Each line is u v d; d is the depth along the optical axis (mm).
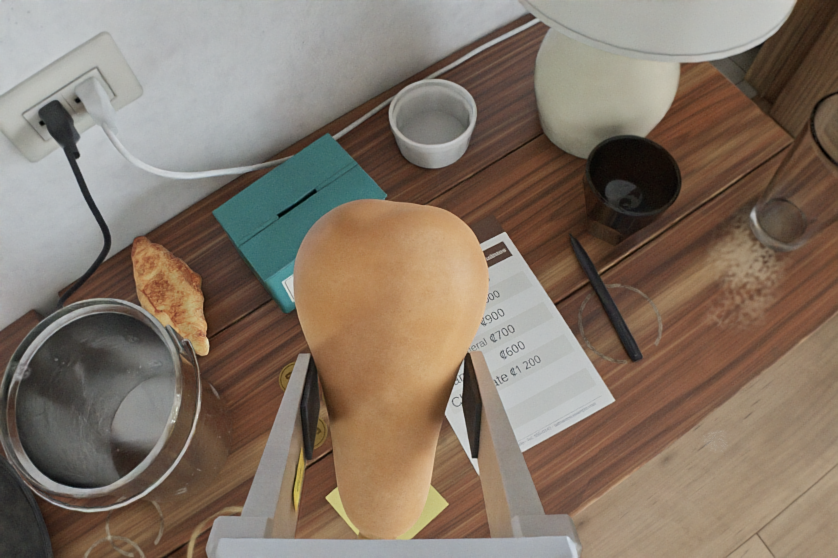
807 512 1234
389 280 184
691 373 530
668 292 557
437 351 194
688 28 368
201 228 644
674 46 381
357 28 575
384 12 575
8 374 446
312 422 206
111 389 564
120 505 419
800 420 1298
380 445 199
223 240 636
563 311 565
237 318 606
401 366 192
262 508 149
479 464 194
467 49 677
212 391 531
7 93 430
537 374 548
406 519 207
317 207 539
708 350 534
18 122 448
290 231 534
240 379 585
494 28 682
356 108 668
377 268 185
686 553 1248
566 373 545
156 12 448
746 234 564
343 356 195
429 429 204
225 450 548
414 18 603
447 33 649
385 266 184
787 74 1462
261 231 538
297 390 197
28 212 538
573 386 541
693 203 582
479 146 633
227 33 501
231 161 638
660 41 380
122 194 589
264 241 535
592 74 505
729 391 520
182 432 446
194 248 638
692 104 618
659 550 1258
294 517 176
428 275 185
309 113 642
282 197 547
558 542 115
